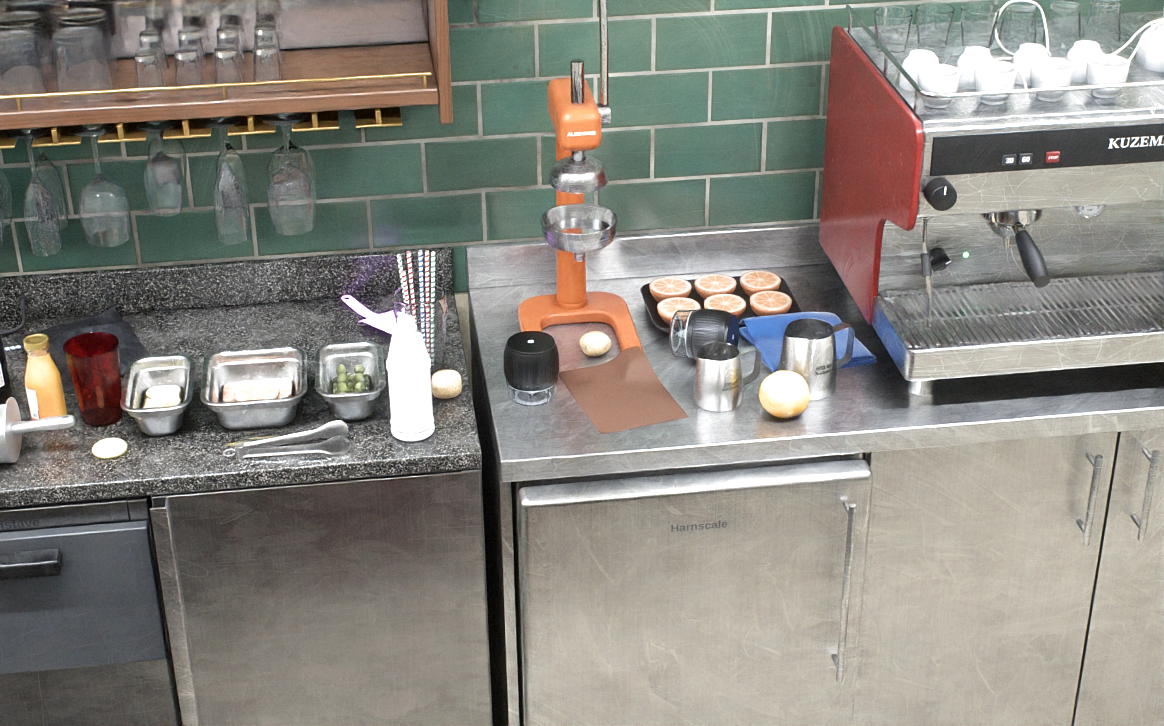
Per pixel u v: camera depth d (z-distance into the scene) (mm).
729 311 3051
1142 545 2987
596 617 2832
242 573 2781
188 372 2827
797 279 3239
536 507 2716
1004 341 2794
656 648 2879
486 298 3182
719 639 2888
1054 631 3051
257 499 2720
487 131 3095
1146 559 3003
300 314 3134
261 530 2748
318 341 3047
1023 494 2901
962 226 2905
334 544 2779
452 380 2849
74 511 2710
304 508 2739
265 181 3083
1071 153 2685
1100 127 2671
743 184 3213
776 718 2987
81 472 2691
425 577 2833
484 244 3199
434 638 2893
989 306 2883
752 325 3029
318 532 2764
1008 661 3069
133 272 3107
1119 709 3160
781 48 3098
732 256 3257
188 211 3090
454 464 2735
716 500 2756
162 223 3093
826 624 2904
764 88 3129
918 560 2936
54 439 2774
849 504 2751
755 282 3148
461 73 3038
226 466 2702
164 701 2905
